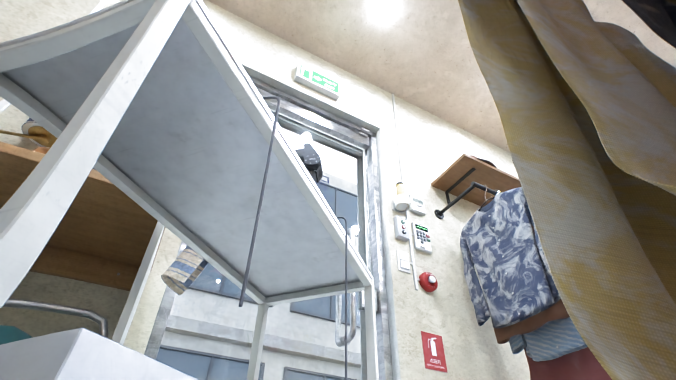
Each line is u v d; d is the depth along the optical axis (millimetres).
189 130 764
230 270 1156
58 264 1186
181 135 774
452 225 2324
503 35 391
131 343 1179
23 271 277
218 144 791
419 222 2187
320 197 913
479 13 424
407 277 1898
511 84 327
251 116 704
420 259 2017
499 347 1935
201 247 1053
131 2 571
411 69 2736
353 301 1675
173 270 1194
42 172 313
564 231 222
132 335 1192
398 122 2703
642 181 313
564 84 390
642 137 240
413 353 1662
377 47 2615
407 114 2831
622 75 322
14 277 272
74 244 1197
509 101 307
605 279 206
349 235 1977
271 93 2312
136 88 417
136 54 428
